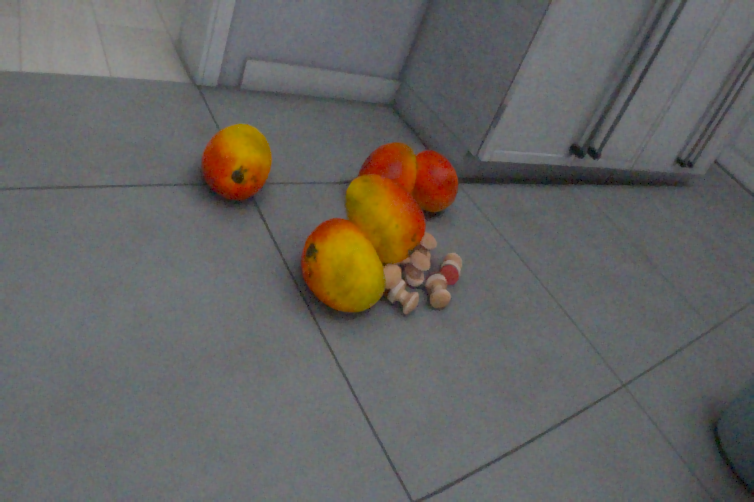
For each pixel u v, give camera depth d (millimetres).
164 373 644
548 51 1189
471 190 1369
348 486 636
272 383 702
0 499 456
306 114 1303
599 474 815
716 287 1633
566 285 1216
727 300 1595
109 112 984
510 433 808
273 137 1161
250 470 600
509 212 1368
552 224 1426
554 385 935
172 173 931
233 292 791
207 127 1085
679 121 1843
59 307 642
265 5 1175
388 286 880
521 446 796
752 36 1774
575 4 1138
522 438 810
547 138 1413
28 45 1036
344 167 1190
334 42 1338
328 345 792
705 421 1045
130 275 730
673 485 862
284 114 1258
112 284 705
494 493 712
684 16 1422
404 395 781
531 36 1160
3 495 460
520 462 772
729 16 1577
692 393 1104
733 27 1641
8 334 583
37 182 777
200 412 627
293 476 617
